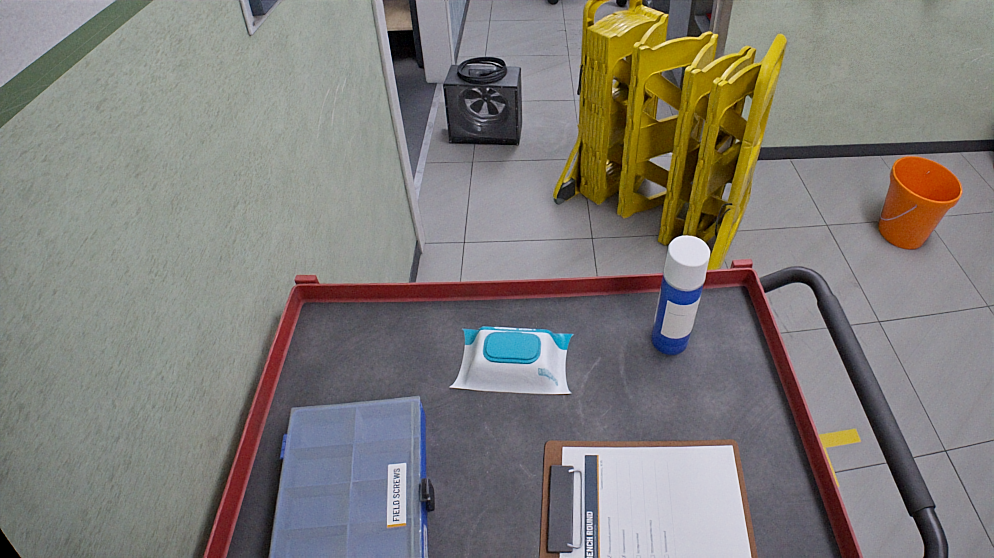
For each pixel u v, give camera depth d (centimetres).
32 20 38.4
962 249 204.0
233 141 72.0
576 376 74.7
